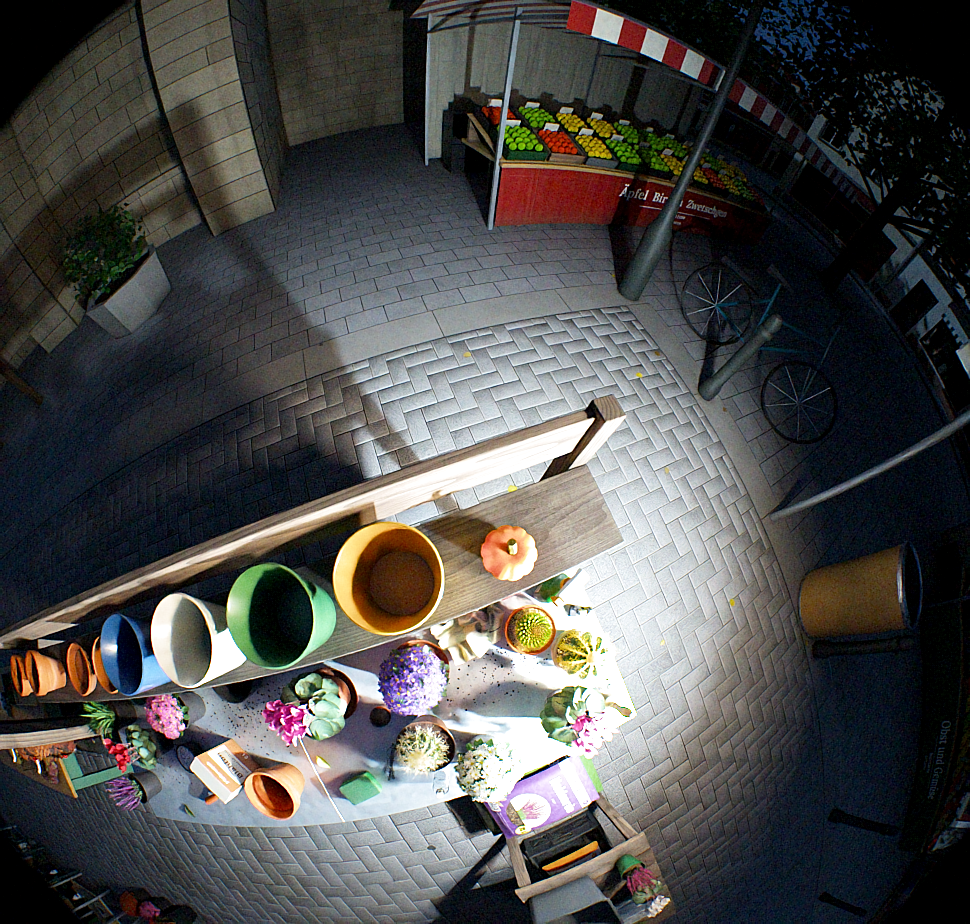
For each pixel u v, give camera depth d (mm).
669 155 2438
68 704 707
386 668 568
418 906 855
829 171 1318
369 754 633
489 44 1842
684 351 2405
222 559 365
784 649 1579
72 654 300
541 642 650
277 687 666
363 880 908
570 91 2699
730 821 1096
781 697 1449
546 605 813
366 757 629
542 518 540
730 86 679
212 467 1715
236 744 573
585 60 2145
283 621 436
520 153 2010
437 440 1904
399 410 1954
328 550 1629
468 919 826
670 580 1721
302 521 368
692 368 2342
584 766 1144
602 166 2278
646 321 2481
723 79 663
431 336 2185
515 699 721
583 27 580
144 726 514
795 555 1840
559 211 2699
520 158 2073
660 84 2452
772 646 1588
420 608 468
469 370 2100
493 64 2165
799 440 2047
